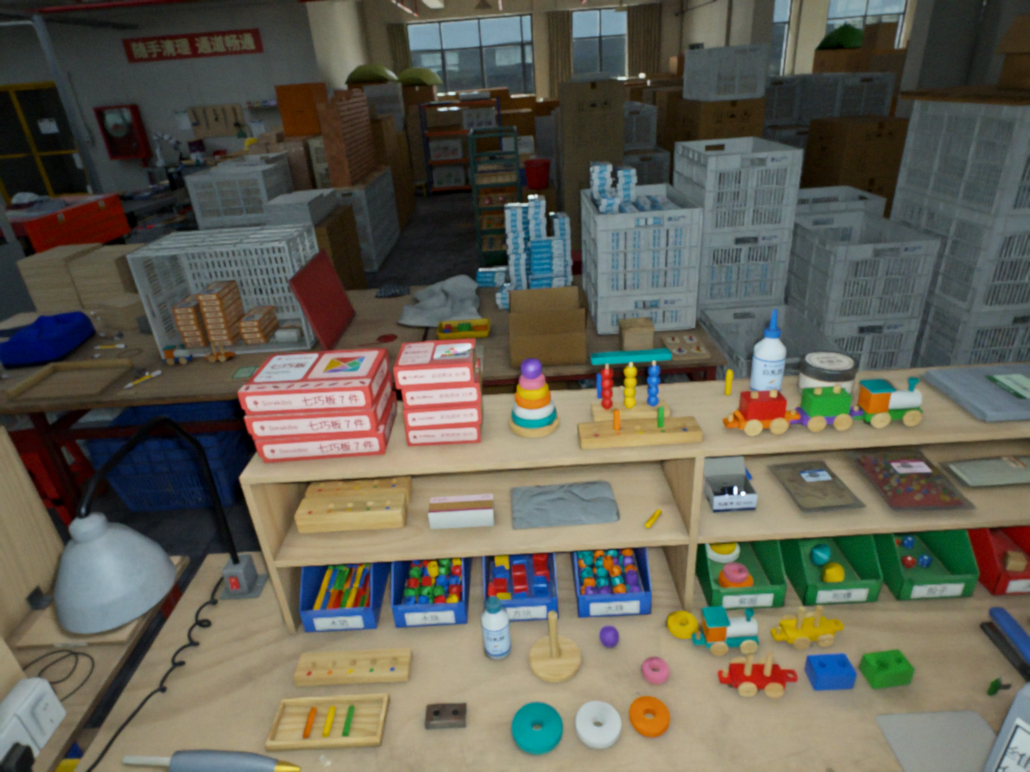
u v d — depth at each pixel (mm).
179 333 2919
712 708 1081
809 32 14069
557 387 3258
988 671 1108
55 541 1487
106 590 919
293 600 1286
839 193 3676
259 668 1221
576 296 2560
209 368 2652
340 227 5264
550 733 1042
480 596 1349
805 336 2785
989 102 2315
